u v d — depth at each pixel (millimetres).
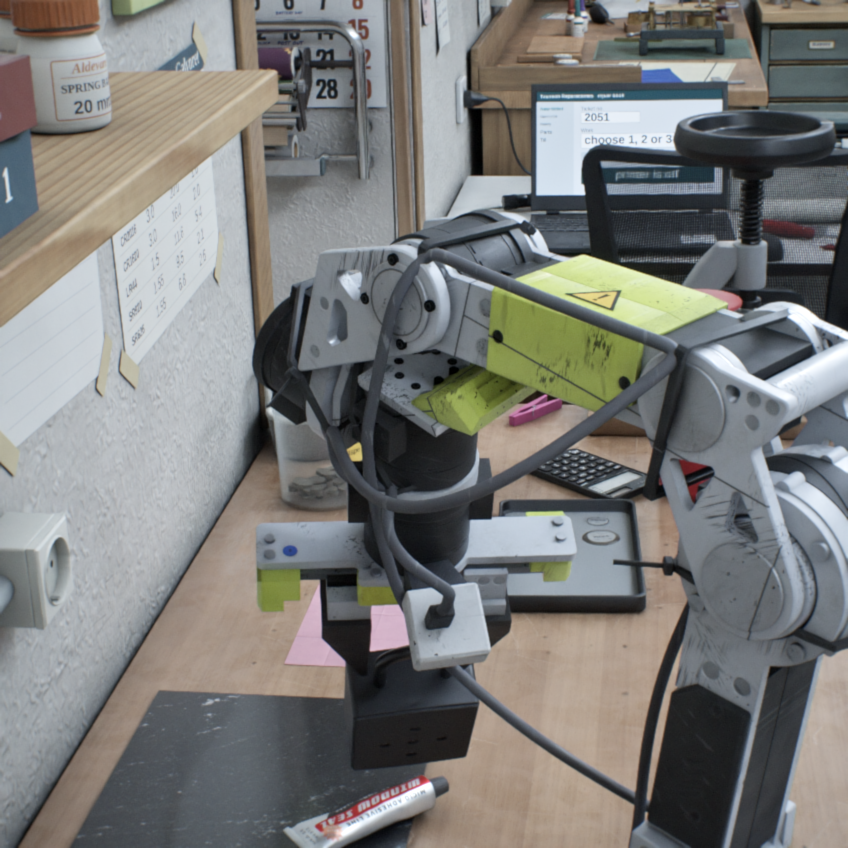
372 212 2836
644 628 1347
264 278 1742
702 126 1700
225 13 1602
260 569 849
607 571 1436
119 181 685
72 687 1217
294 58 2684
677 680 710
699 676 701
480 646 794
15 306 570
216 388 1597
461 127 3488
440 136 3163
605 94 3100
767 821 749
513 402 758
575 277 726
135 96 878
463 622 798
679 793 723
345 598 859
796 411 634
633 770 1154
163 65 1403
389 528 771
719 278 1703
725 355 645
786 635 669
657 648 1315
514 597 1372
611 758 1169
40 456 1145
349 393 802
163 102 858
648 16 4307
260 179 1716
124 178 690
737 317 701
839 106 4555
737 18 4518
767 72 4549
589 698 1246
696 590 689
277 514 1581
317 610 1392
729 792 704
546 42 4093
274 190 2845
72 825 1112
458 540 837
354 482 740
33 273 586
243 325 1696
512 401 757
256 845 1078
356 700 916
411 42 2756
